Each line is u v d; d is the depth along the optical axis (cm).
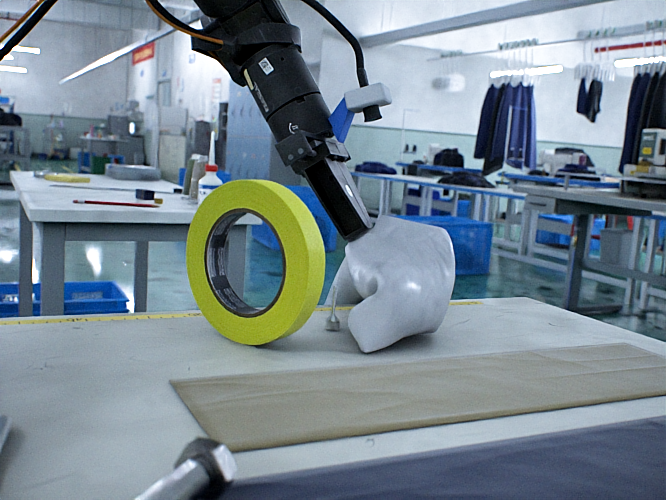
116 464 33.3
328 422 39.7
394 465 34.9
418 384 47.2
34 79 1993.7
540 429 41.2
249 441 36.5
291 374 47.4
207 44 63.5
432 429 40.1
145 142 1870.1
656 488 34.4
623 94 1124.9
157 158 1465.3
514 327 65.6
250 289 439.2
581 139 1102.3
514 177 691.3
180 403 41.4
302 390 44.5
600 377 51.6
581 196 361.3
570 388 48.6
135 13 1690.2
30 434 35.8
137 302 247.4
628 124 612.9
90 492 30.5
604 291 518.1
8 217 692.9
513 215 708.5
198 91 1405.1
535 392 47.3
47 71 2004.7
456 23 727.1
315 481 32.6
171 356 50.0
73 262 486.4
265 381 45.7
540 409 44.1
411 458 35.8
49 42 1994.8
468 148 1012.9
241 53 65.4
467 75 991.9
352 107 63.1
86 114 2068.1
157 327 57.2
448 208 807.8
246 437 36.9
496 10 670.2
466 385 47.7
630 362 56.1
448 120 990.4
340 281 70.5
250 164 997.2
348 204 65.3
